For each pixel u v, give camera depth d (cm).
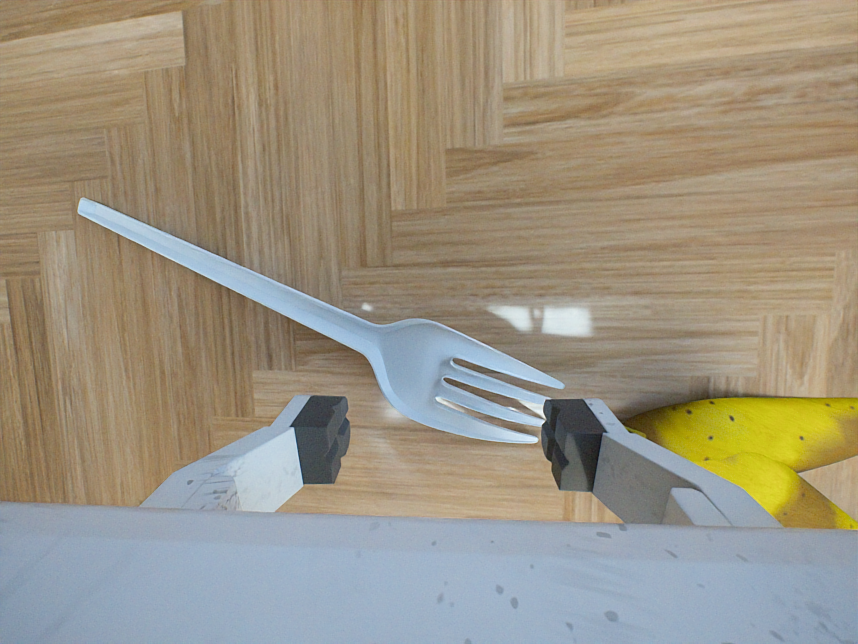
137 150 14.5
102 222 14.4
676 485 6.3
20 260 15.9
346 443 9.7
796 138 10.9
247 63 13.5
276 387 14.4
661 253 11.8
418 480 13.8
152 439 15.6
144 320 15.1
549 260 12.4
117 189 14.8
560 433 8.2
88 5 14.3
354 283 13.5
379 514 14.2
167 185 14.4
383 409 13.8
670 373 12.1
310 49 13.0
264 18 13.2
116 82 14.4
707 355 11.8
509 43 12.0
